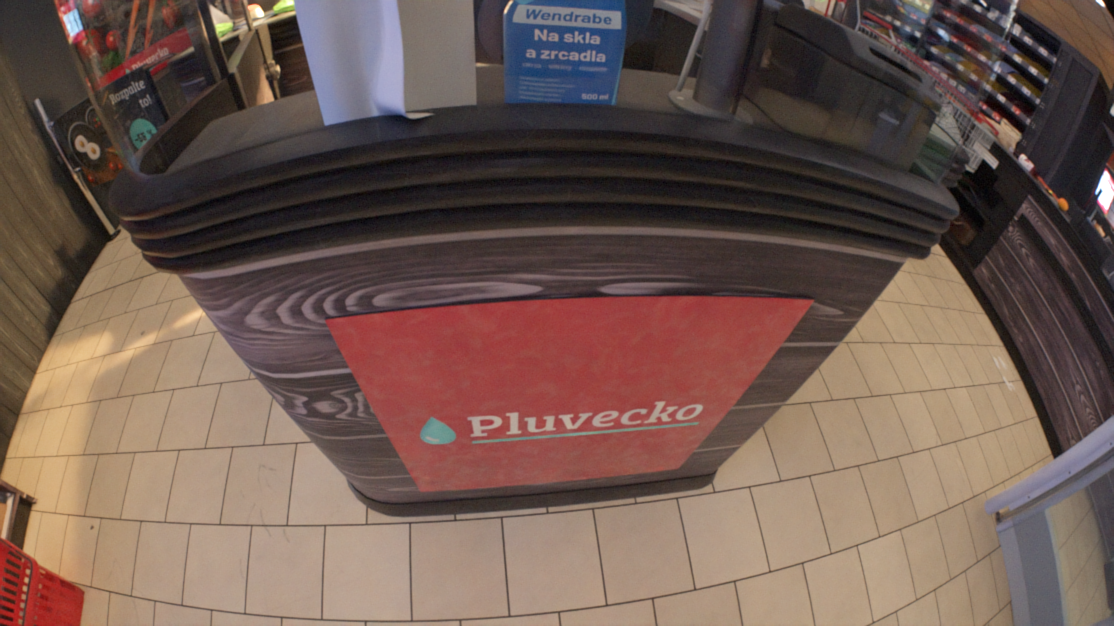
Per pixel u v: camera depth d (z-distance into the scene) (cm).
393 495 83.2
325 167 23.0
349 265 32.7
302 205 25.9
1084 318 64.0
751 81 33.2
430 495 84.6
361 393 49.8
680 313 40.8
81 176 126.5
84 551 84.0
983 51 86.3
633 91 34.0
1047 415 95.3
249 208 24.3
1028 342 105.9
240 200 23.8
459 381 48.7
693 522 92.0
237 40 60.1
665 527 91.7
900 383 110.9
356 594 84.9
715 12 23.6
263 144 23.1
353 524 92.7
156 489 95.2
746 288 38.2
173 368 115.8
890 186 23.7
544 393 52.6
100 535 87.1
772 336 44.9
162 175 23.2
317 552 89.2
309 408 52.1
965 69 109.0
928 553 82.0
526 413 56.7
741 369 51.0
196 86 80.1
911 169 28.4
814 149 23.8
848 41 18.5
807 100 26.3
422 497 85.4
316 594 84.5
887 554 83.8
